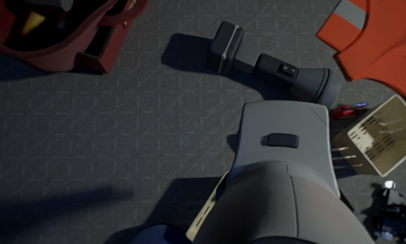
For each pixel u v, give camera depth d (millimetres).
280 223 102
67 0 613
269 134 228
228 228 107
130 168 630
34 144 631
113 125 648
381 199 642
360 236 108
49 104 651
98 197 614
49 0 602
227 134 656
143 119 654
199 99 669
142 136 646
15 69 664
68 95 657
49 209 605
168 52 690
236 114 666
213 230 113
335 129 670
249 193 133
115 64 677
